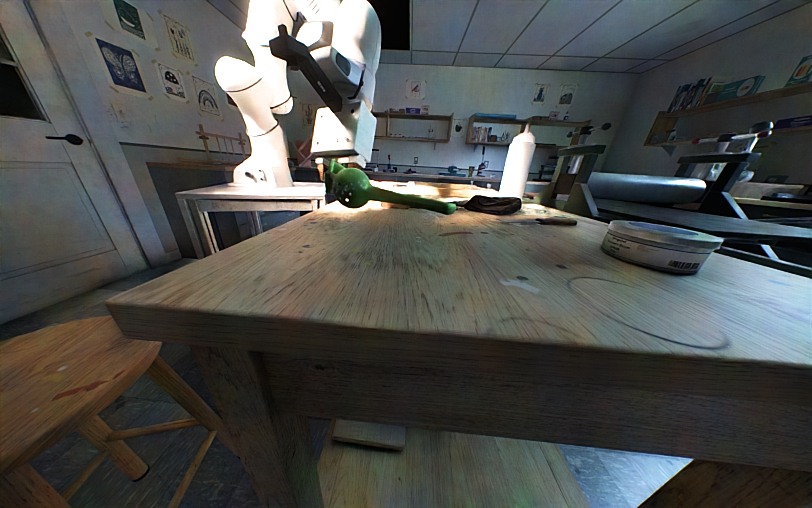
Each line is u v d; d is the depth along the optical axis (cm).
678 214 63.6
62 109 119.3
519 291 17.9
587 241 33.9
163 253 173.1
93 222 134.6
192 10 182.7
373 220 39.0
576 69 274.8
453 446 56.6
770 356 12.5
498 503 47.2
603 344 12.7
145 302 13.9
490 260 24.1
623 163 288.3
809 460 19.7
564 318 14.8
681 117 229.5
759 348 13.1
